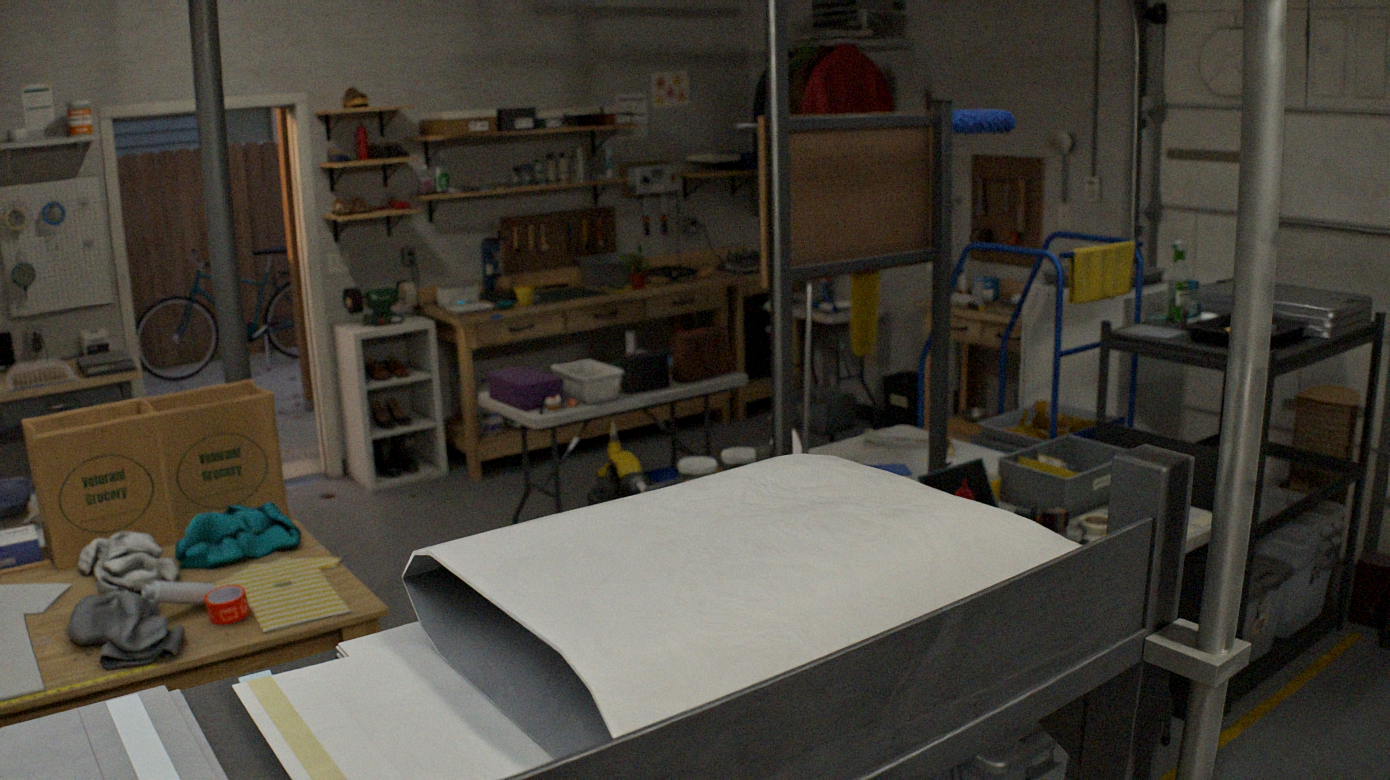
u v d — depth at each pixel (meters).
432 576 0.656
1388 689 3.454
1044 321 4.286
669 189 6.863
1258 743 3.238
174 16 5.174
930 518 0.623
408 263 6.098
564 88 6.498
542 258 6.600
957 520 0.622
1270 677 3.620
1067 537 3.073
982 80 5.716
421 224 6.153
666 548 0.596
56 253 5.047
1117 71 5.049
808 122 2.825
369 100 5.844
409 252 6.068
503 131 5.962
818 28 6.141
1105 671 0.617
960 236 6.038
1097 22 5.083
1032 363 4.369
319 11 5.590
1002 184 5.709
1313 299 3.557
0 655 2.201
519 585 0.554
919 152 3.122
